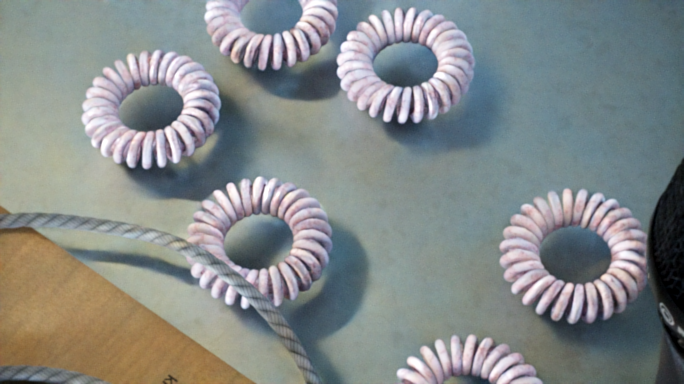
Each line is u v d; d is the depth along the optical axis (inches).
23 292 16.97
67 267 17.12
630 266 16.36
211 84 18.17
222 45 18.56
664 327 10.83
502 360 15.83
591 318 16.24
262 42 18.42
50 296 16.92
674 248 9.88
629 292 16.35
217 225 17.04
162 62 18.33
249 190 17.24
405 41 18.65
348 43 18.34
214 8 18.76
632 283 16.28
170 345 16.48
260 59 18.41
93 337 16.59
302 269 16.60
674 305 10.07
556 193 17.01
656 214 10.50
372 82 18.05
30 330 16.69
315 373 16.01
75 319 16.73
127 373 16.32
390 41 18.58
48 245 17.30
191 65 18.28
